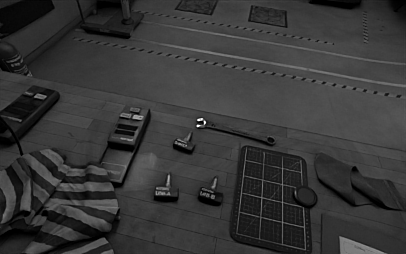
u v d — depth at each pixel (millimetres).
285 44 2908
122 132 681
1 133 653
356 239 552
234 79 2409
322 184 644
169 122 756
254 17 3335
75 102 788
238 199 599
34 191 567
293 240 542
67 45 2629
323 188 636
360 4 3877
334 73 2574
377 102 2310
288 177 649
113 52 2588
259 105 2181
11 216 516
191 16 3249
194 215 569
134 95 2168
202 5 3490
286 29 3172
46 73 2298
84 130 715
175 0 3562
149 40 2789
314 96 2308
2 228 517
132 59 2525
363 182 639
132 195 592
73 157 653
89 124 731
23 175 582
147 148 686
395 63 2769
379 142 1975
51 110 759
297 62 2674
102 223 517
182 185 617
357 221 582
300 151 712
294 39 3009
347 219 584
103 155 653
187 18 3202
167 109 793
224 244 531
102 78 2295
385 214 599
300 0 3871
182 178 630
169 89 2252
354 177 654
